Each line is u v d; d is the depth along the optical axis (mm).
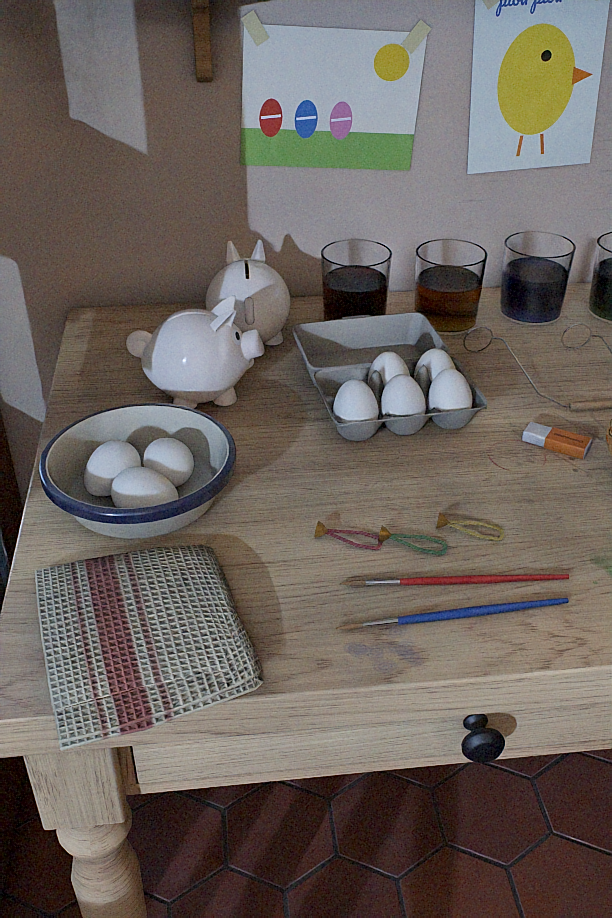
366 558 757
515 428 916
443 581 728
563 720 751
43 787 695
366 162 1082
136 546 770
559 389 978
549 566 749
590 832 1382
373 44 1008
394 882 1319
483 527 790
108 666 638
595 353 1042
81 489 830
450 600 717
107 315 1123
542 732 757
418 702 660
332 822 1399
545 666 661
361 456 877
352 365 951
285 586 730
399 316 1048
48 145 1032
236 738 719
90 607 679
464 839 1373
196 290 1152
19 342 1166
